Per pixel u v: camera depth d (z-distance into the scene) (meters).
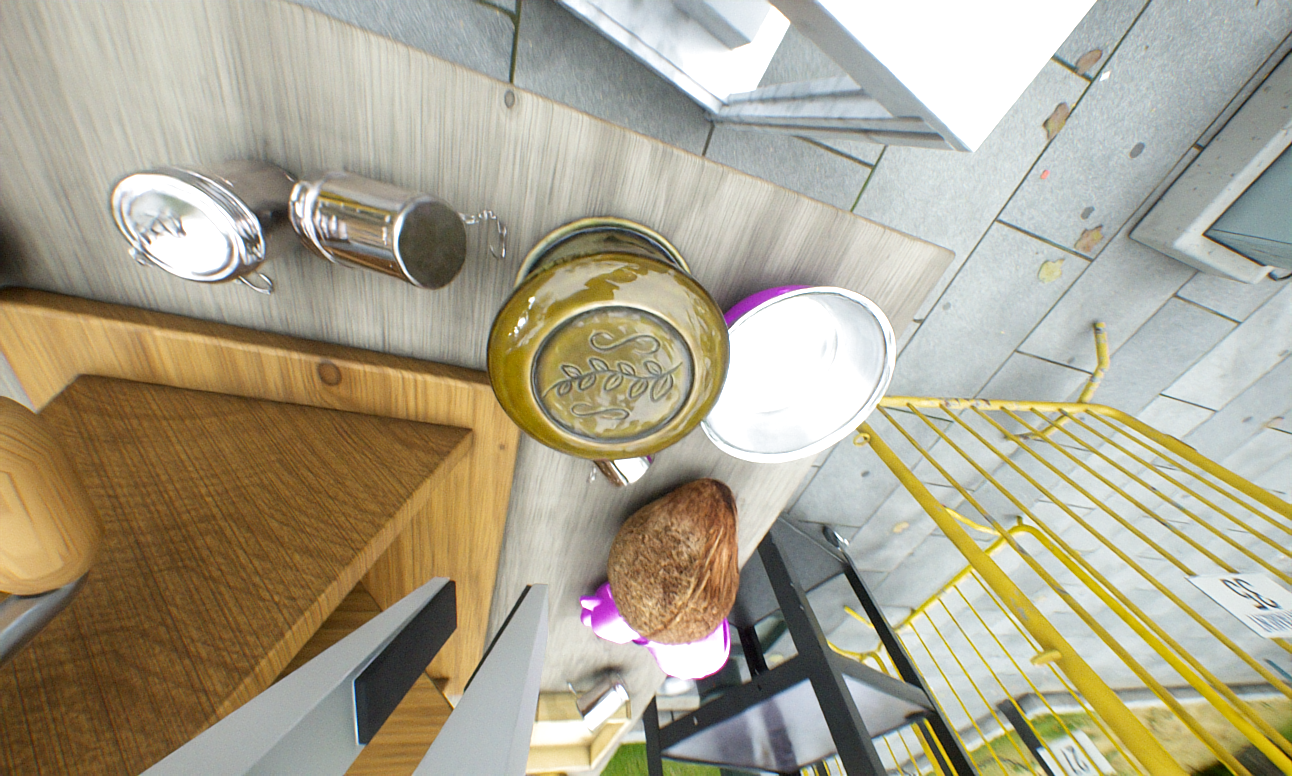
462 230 0.197
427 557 0.346
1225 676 4.415
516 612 0.092
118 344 0.216
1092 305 1.276
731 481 0.375
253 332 0.235
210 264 0.167
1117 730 0.537
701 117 0.851
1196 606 3.005
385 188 0.174
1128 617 1.363
